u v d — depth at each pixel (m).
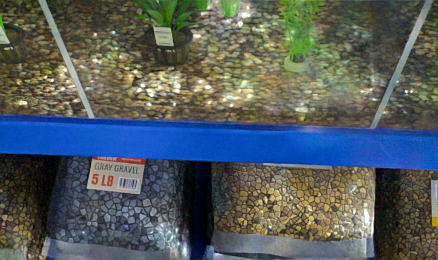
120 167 0.989
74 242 0.977
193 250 1.129
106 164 0.991
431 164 0.922
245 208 0.941
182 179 1.011
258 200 0.941
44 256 1.108
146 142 0.921
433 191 1.055
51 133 0.918
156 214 0.968
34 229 1.067
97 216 0.965
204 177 1.171
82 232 0.967
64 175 0.988
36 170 1.059
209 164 1.045
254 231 0.949
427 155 0.912
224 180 0.957
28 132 0.919
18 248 1.051
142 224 0.963
